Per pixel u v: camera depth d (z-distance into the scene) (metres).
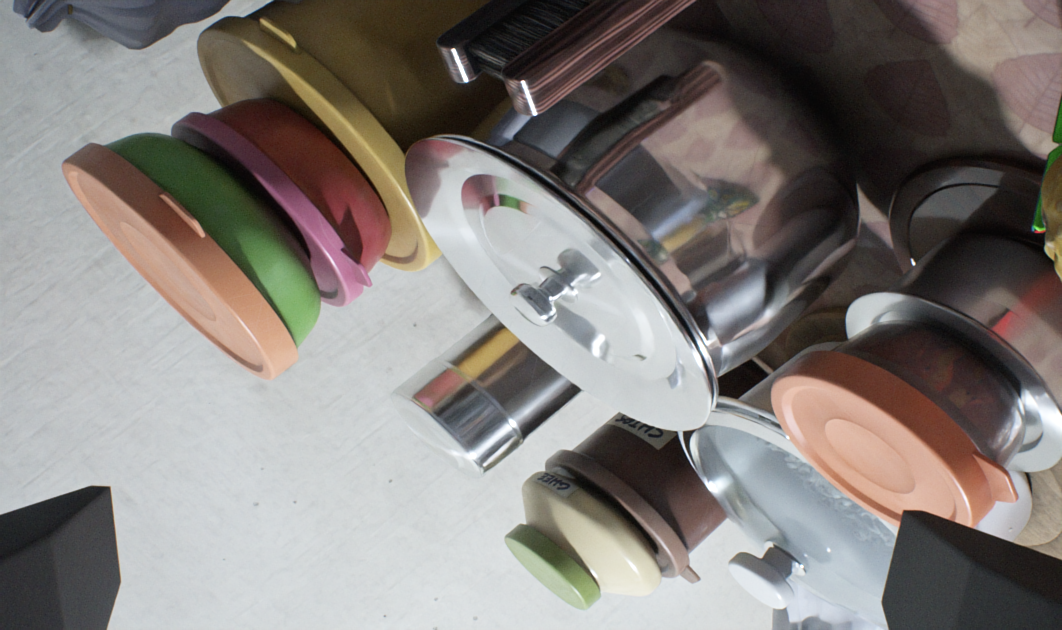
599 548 0.820
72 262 0.832
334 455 0.920
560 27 0.509
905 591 0.107
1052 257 0.365
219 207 0.651
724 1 0.600
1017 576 0.089
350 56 0.672
